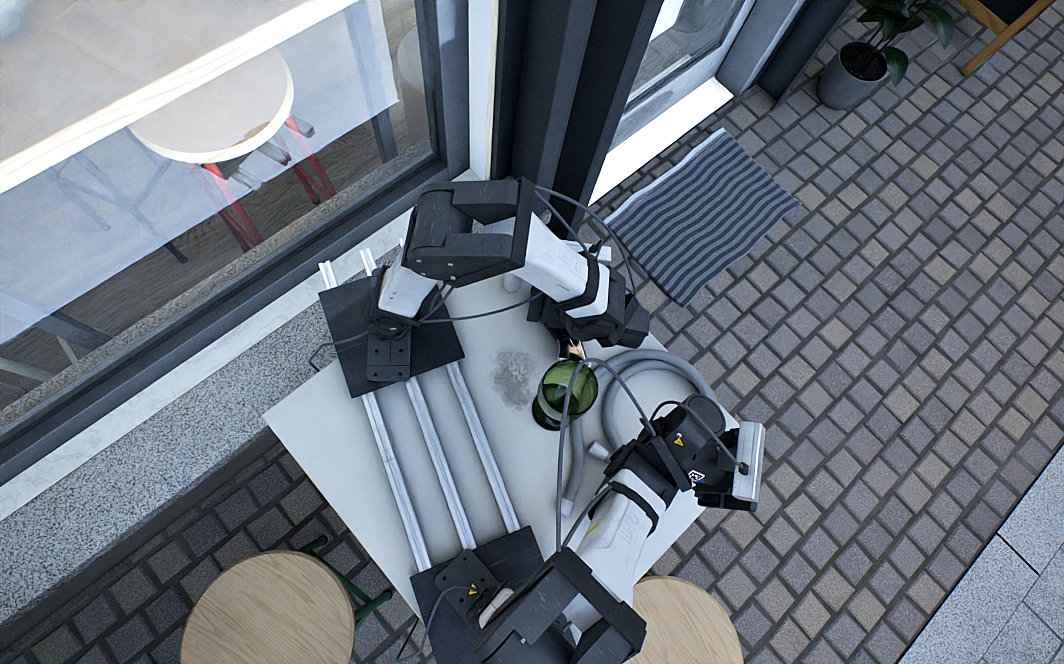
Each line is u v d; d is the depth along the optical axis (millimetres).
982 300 1982
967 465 1789
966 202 2107
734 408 1785
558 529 474
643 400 995
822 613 1615
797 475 1733
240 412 1064
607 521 560
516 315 1023
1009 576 1692
